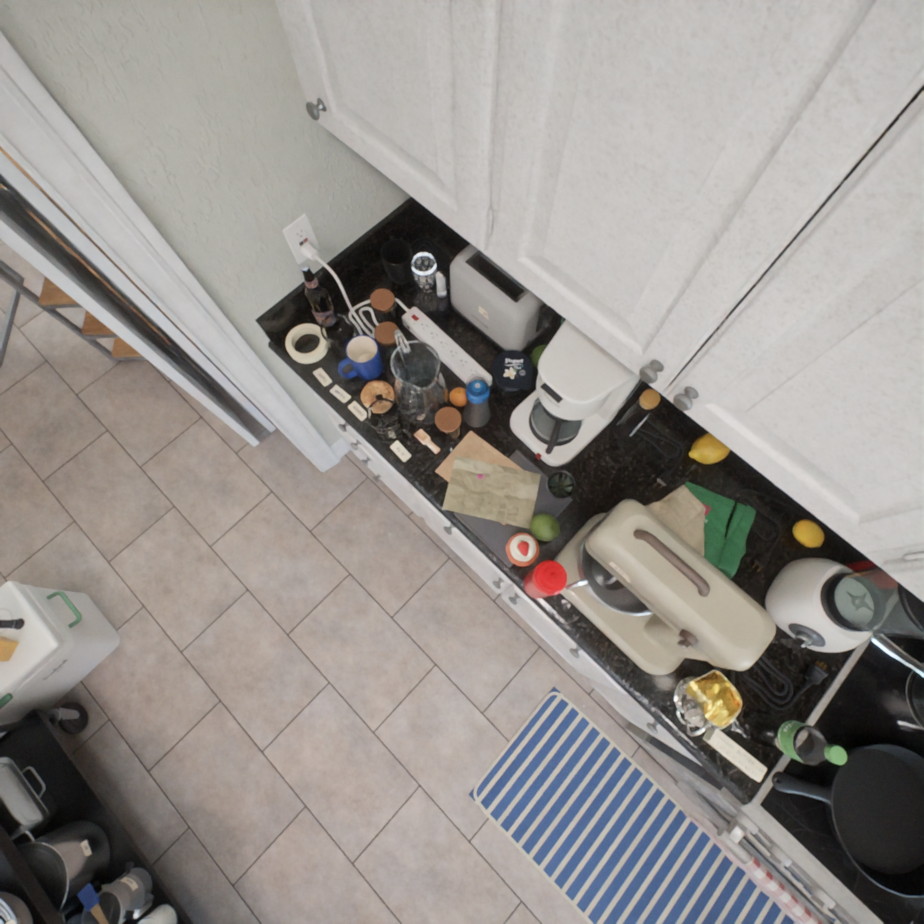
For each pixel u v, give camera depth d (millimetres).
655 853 1776
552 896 1742
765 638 821
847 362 520
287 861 1771
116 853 1593
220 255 1072
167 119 822
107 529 2129
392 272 1350
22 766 1635
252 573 2074
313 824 1805
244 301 1209
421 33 619
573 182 613
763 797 1045
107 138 778
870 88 355
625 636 1105
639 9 426
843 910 1033
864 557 1194
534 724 1900
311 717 1911
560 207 659
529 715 1915
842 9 341
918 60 328
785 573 1138
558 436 1109
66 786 1649
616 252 644
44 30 648
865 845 1011
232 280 1140
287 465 2217
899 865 1001
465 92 634
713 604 835
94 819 1621
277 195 1075
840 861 1007
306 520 2143
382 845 1786
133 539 2116
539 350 1298
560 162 607
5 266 2404
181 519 2143
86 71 706
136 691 1937
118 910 1504
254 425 2275
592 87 507
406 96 723
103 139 775
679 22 411
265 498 2172
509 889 1747
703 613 831
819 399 579
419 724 1905
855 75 356
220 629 2007
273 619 2021
